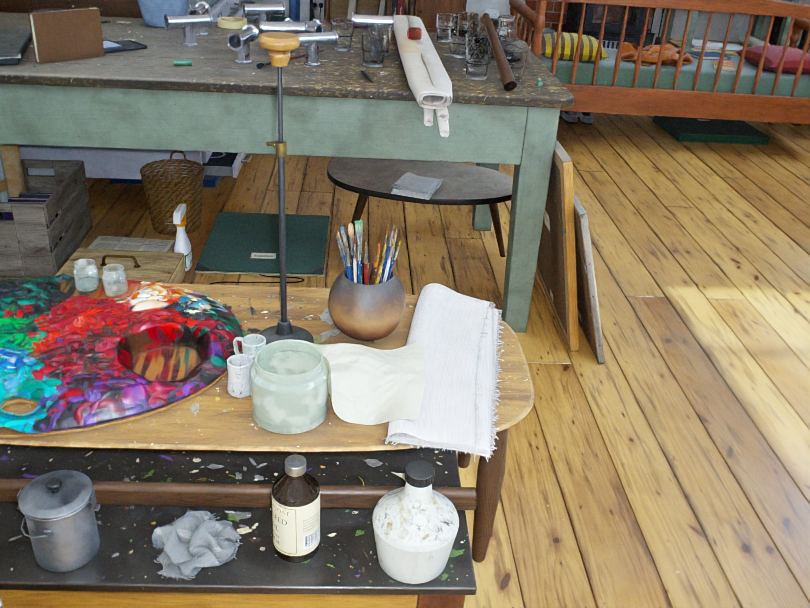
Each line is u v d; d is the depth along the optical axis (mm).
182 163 3056
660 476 1925
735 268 3033
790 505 1858
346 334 1342
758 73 4123
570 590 1596
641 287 2837
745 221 3483
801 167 4255
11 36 2275
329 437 1123
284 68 2235
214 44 2479
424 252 2990
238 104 2110
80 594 1180
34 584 1131
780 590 1624
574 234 2223
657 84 4176
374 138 2173
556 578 1622
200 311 1351
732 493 1885
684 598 1593
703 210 3572
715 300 2782
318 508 1175
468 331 1395
